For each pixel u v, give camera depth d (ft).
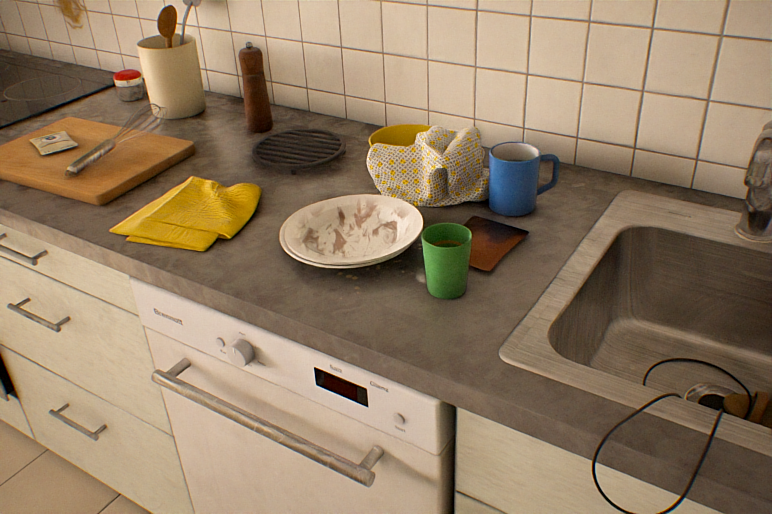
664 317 3.805
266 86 4.822
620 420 2.518
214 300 3.361
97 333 4.499
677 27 3.597
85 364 4.818
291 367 3.413
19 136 5.051
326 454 3.308
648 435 2.454
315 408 3.489
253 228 3.791
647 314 3.850
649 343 3.769
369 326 3.035
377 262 3.333
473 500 3.224
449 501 3.406
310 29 4.852
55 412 5.231
